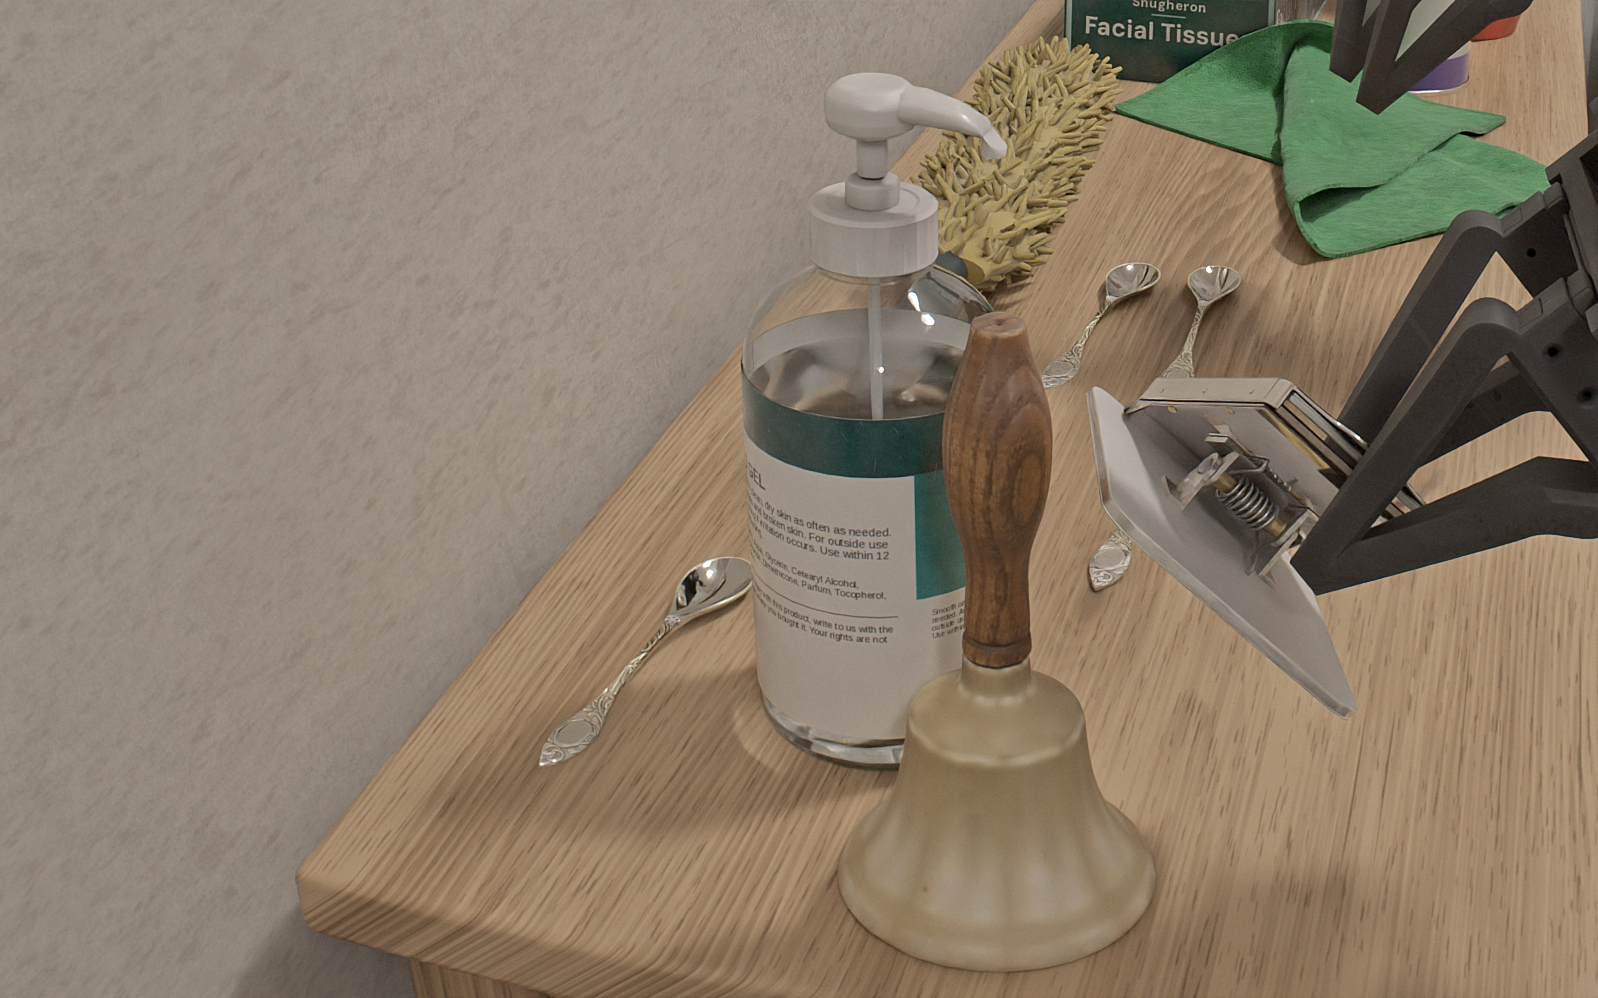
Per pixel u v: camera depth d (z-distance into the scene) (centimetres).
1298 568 47.8
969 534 50.4
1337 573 47.4
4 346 42.1
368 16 58.4
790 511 56.4
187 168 49.5
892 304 90.5
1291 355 87.2
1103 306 89.5
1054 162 97.8
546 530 72.3
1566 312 43.9
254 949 51.9
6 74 41.9
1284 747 60.5
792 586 57.0
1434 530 46.1
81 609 44.8
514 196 68.8
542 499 71.9
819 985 49.2
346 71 57.3
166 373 48.7
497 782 56.1
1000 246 88.9
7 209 42.1
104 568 45.9
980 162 94.5
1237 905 53.3
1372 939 52.0
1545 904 53.4
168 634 48.6
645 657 62.3
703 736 59.4
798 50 97.3
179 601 49.2
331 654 57.1
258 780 52.7
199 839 49.5
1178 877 54.4
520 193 69.2
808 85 99.1
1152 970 50.6
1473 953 51.5
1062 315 90.2
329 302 56.9
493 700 60.1
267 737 53.3
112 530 46.3
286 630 54.6
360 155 58.4
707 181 86.8
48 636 43.4
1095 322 88.2
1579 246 48.7
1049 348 87.0
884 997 49.0
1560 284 45.4
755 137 92.3
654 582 67.6
